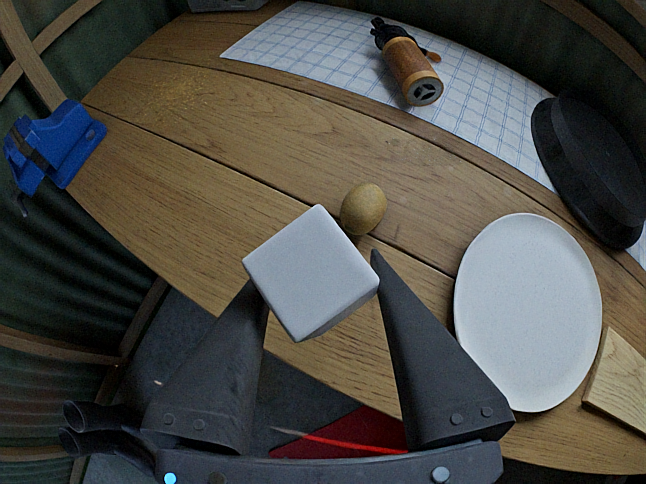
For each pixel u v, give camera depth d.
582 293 0.269
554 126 0.322
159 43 0.482
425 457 0.072
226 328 0.131
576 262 0.282
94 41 0.422
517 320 0.263
